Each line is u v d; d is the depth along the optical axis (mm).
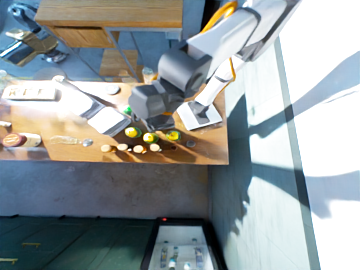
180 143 566
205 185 1411
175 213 1347
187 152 557
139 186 1409
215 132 578
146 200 1377
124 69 1204
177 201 1374
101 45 851
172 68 159
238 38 165
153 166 1458
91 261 786
